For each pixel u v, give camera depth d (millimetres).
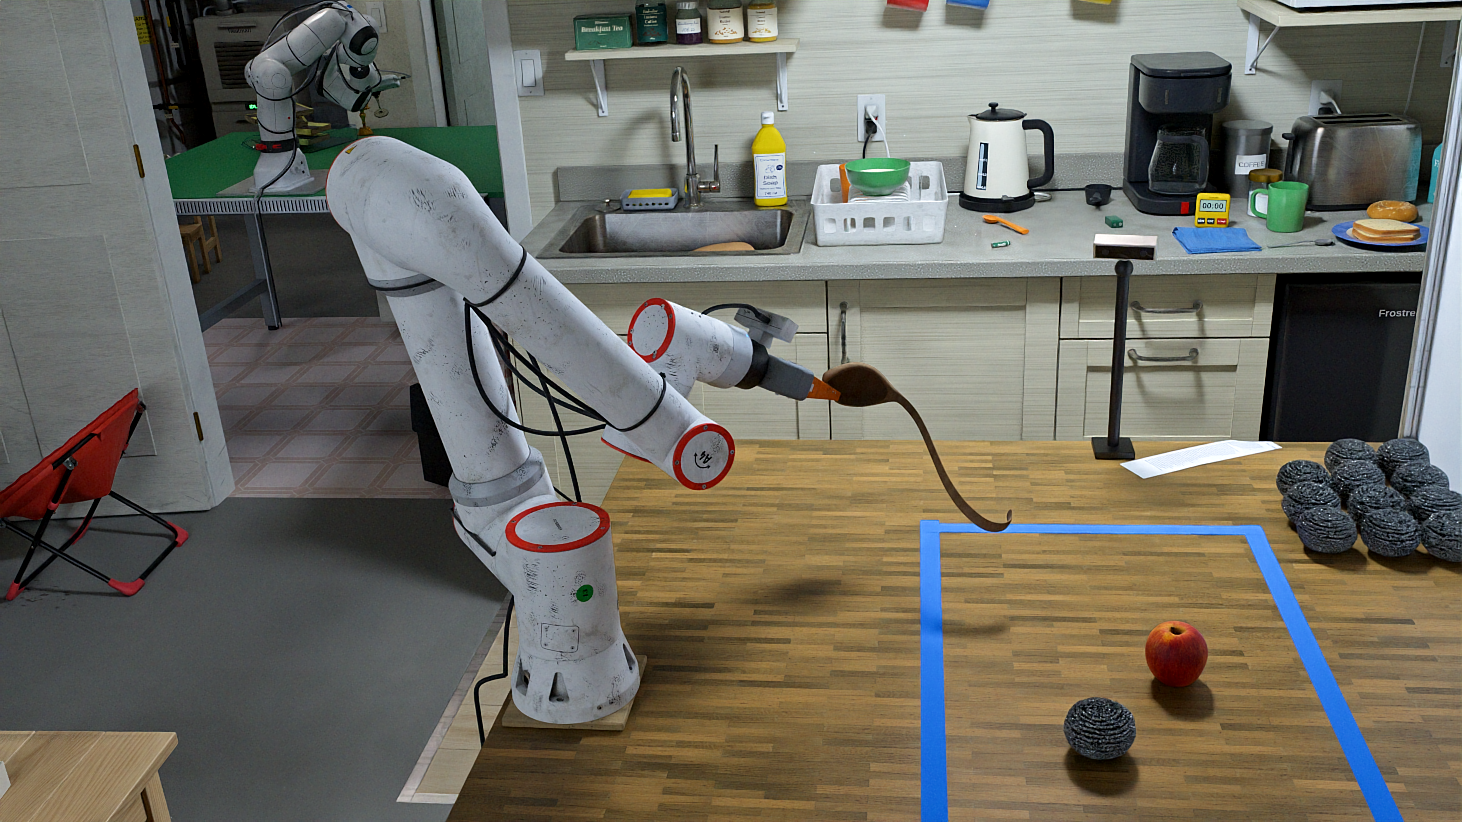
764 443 2224
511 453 1551
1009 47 3273
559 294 1380
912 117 3366
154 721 3033
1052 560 1816
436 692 3081
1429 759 1393
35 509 3456
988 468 2091
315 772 2830
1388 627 1623
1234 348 2888
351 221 1388
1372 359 2881
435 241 1300
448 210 1300
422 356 1478
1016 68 3290
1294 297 2849
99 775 2167
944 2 3251
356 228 1382
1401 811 1323
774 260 2929
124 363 3824
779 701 1548
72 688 3176
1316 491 1847
